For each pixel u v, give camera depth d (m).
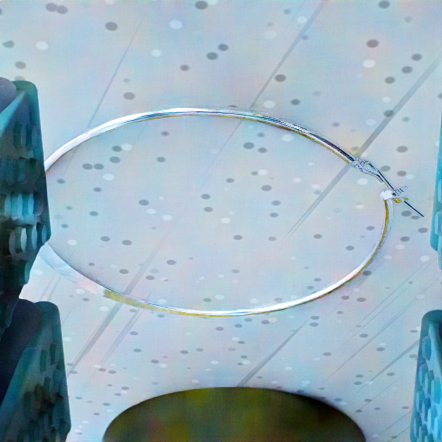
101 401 0.240
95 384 0.233
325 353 0.219
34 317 0.132
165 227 0.183
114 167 0.170
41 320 0.133
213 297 0.202
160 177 0.172
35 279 0.198
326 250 0.188
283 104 0.157
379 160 0.167
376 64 0.150
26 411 0.122
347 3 0.140
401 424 0.247
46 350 0.130
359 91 0.154
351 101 0.156
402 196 0.171
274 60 0.149
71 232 0.185
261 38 0.146
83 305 0.206
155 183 0.173
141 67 0.151
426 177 0.170
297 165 0.169
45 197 0.127
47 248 0.188
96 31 0.145
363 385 0.231
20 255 0.119
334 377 0.228
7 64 0.151
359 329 0.211
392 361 0.222
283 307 0.201
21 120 0.117
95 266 0.194
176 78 0.153
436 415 0.125
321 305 0.204
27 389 0.123
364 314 0.206
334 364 0.223
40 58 0.150
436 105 0.156
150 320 0.210
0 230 0.110
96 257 0.192
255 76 0.152
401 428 0.249
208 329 0.212
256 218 0.181
